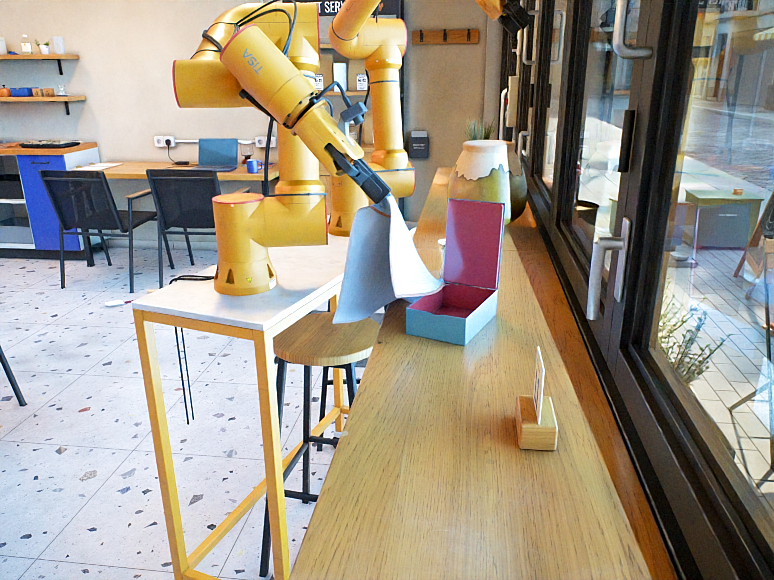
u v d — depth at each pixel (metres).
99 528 2.102
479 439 0.698
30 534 2.078
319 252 1.755
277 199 1.418
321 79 4.528
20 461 2.468
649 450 0.615
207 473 2.383
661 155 0.664
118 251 5.333
